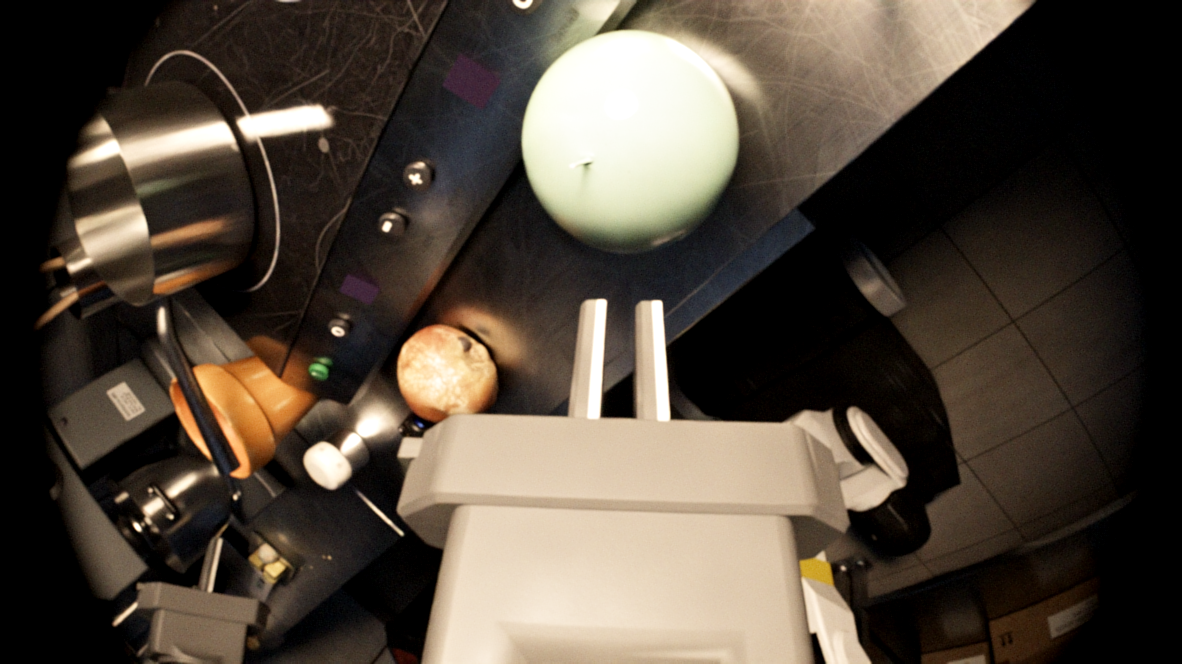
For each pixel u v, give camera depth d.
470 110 0.307
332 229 0.371
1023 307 1.026
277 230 0.397
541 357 0.449
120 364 0.910
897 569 1.488
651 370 0.153
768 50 0.274
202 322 0.669
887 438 1.124
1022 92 0.847
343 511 0.756
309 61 0.308
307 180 0.358
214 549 0.435
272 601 1.219
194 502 0.705
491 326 0.455
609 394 1.600
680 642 0.096
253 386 0.526
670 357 1.448
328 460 0.588
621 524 0.112
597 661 0.093
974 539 1.335
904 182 1.016
